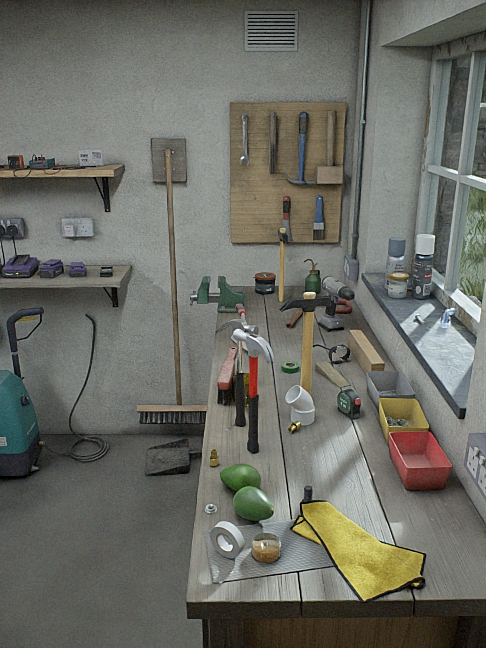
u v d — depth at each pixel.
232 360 1.876
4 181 2.792
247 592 1.081
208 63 2.614
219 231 2.886
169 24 2.557
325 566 1.140
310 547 1.189
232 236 2.860
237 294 2.551
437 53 2.135
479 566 1.139
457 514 1.286
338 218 2.831
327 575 1.120
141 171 2.781
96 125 2.705
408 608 1.070
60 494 2.772
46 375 3.159
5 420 2.742
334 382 1.893
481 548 1.186
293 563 1.147
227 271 2.959
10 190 2.808
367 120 2.429
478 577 1.112
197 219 2.864
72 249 2.913
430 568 1.135
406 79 2.227
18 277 2.726
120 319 3.047
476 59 1.826
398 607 1.069
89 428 3.277
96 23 2.553
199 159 2.763
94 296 3.001
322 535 1.209
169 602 2.165
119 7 2.532
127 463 3.016
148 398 3.212
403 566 1.118
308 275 2.794
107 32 2.566
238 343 1.560
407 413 1.664
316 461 1.482
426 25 1.648
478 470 1.197
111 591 2.214
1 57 2.599
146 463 3.015
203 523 1.262
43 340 3.086
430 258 2.088
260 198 2.795
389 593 1.077
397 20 1.952
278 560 1.155
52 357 3.121
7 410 2.734
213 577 1.114
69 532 2.524
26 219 2.858
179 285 2.983
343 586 1.094
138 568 2.326
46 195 2.818
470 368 1.581
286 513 1.293
